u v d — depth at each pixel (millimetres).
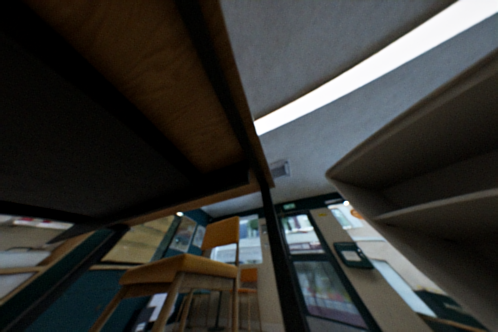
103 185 434
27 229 1687
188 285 456
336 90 1817
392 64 1705
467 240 508
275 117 2042
